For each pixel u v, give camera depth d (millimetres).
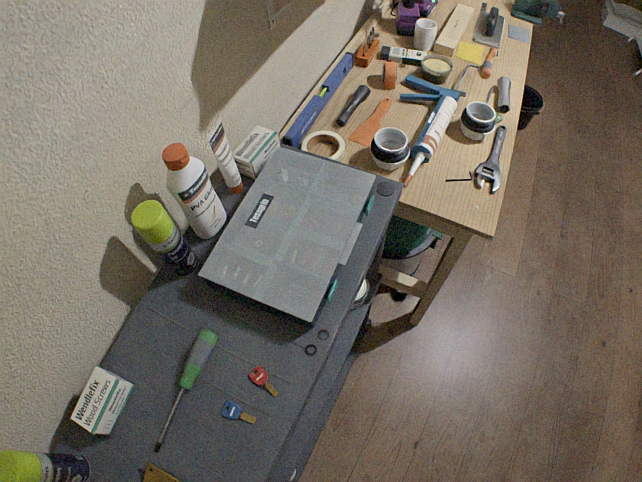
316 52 974
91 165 461
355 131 956
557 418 1331
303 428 902
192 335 594
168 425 521
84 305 535
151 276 682
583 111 2149
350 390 1442
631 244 1680
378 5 1280
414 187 873
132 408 539
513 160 1951
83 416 487
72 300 508
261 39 715
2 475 340
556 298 1572
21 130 343
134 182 554
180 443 515
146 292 632
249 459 504
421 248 1330
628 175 1894
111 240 550
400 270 1460
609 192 1838
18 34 291
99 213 507
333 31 1017
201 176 564
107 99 442
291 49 844
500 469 1261
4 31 275
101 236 526
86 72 394
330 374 964
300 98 1001
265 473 494
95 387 509
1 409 416
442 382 1437
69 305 504
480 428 1342
